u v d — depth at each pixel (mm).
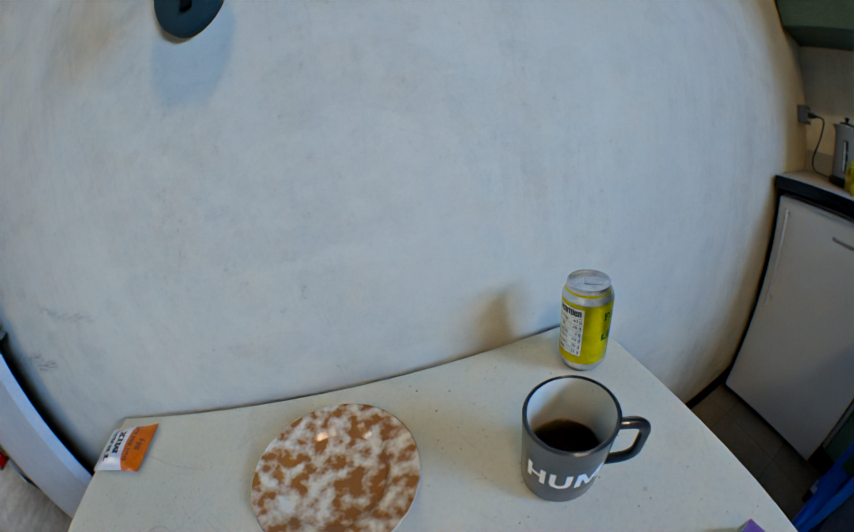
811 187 332
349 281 372
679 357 622
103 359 336
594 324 304
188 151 270
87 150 221
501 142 337
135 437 302
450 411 341
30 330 266
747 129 392
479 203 363
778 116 395
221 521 217
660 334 552
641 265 457
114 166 245
